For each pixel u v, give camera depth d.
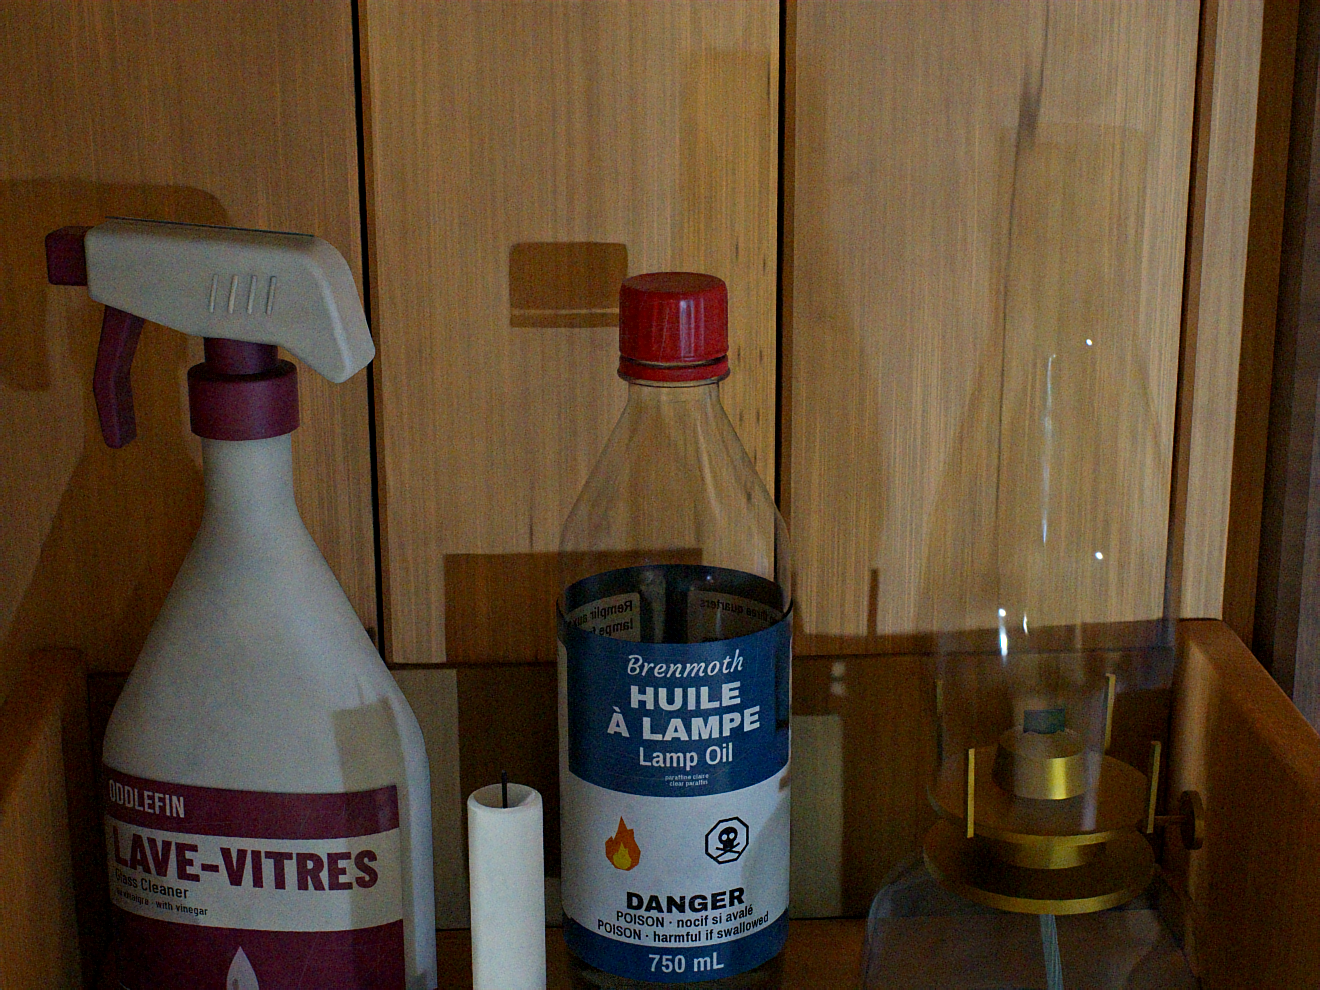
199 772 0.738
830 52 0.783
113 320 0.722
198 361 0.802
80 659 0.821
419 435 0.814
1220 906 0.798
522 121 0.785
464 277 0.799
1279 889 0.734
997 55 0.787
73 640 0.828
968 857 0.713
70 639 0.828
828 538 0.833
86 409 0.804
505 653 0.839
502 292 0.801
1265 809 0.747
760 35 0.781
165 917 0.756
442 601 0.832
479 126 0.784
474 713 0.838
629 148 0.789
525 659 0.840
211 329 0.711
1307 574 0.815
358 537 0.823
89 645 0.829
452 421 0.813
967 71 0.788
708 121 0.788
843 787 0.855
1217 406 0.827
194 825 0.743
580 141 0.788
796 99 0.787
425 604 0.832
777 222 0.815
